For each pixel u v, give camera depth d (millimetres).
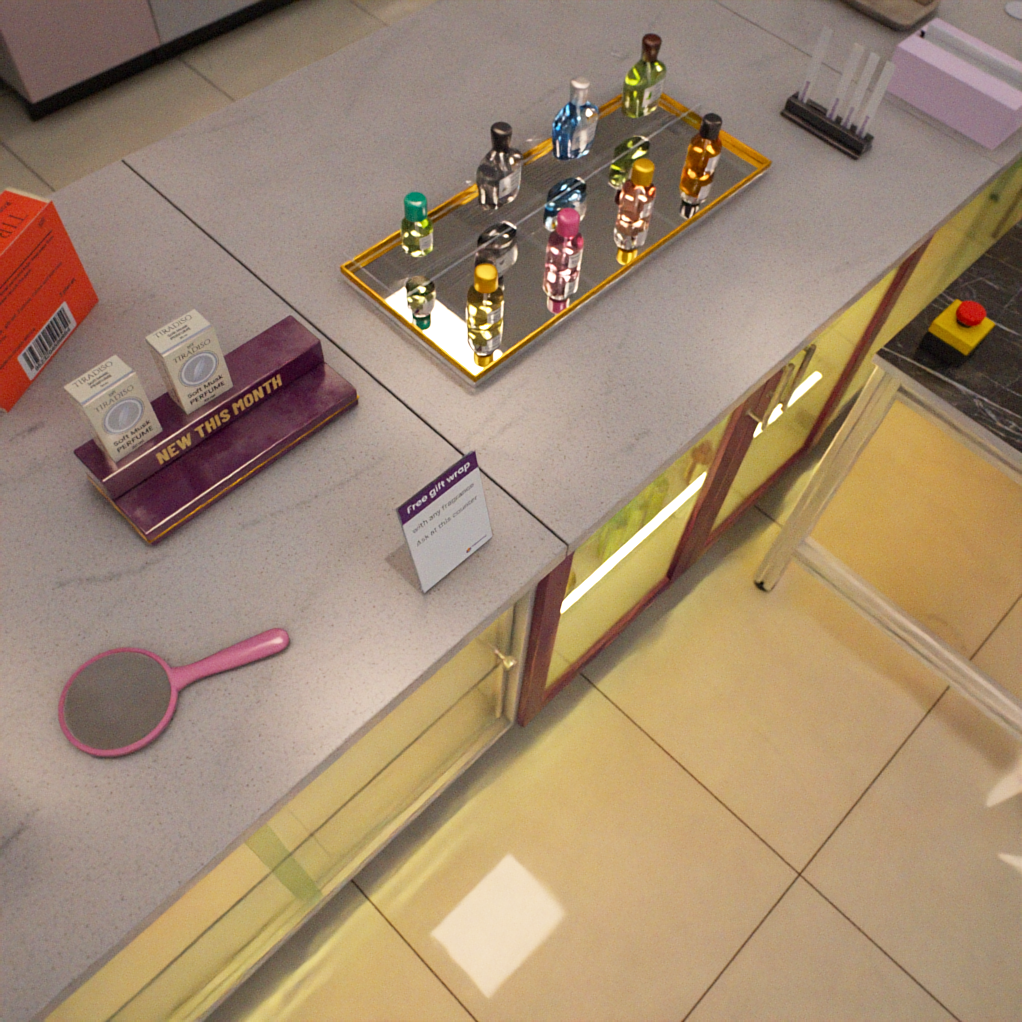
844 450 1668
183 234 1321
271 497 1113
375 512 1112
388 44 1571
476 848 1807
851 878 1823
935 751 1964
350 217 1358
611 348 1264
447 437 1173
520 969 1705
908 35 1680
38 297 1134
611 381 1235
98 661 988
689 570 2144
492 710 1826
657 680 2004
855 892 1811
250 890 1409
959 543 2227
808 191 1450
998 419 1405
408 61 1551
